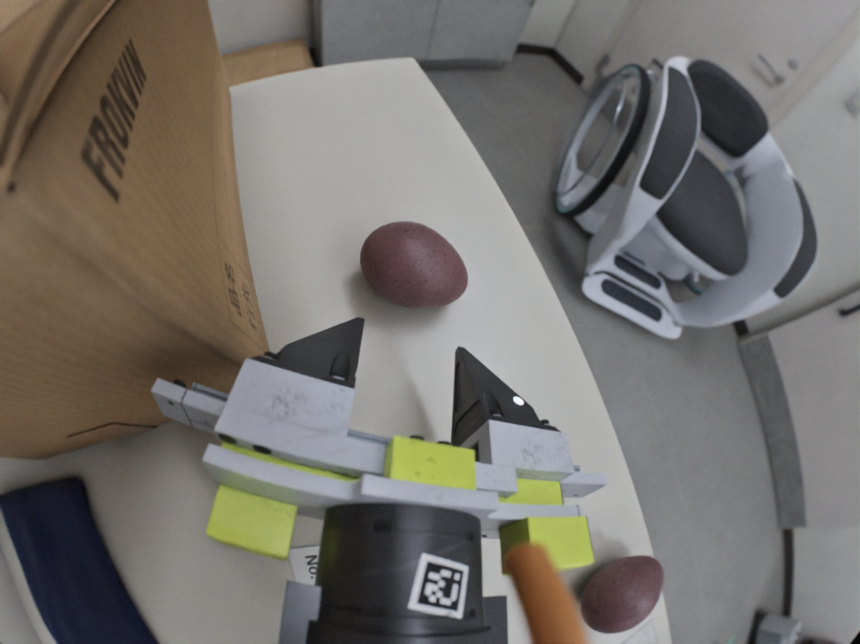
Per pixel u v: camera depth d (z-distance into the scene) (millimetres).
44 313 50
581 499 228
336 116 318
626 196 816
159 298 81
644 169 704
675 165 666
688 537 974
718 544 972
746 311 866
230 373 153
